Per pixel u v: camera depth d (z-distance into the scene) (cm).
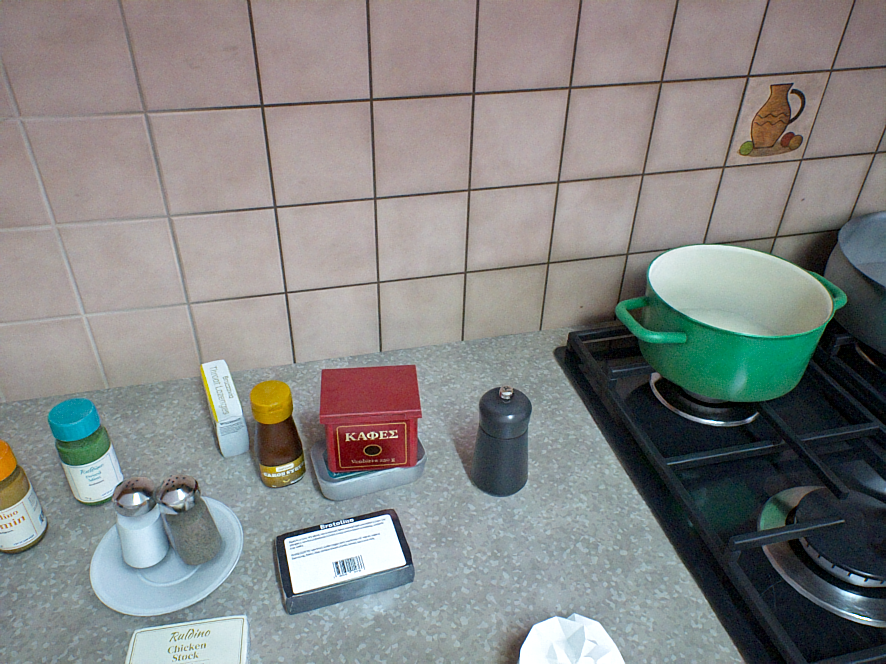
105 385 81.6
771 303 81.7
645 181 83.9
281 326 82.9
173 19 62.5
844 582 61.6
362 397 65.4
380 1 65.7
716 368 70.7
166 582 60.4
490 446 66.6
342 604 59.8
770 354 68.6
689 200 87.0
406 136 73.6
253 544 64.6
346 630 57.9
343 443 65.8
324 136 71.5
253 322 81.6
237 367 84.6
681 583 62.1
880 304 77.9
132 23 61.9
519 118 75.5
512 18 69.5
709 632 58.4
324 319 83.8
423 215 79.2
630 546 65.1
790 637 57.4
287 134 70.5
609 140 79.6
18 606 59.3
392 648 56.7
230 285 78.3
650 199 85.5
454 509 68.2
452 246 82.4
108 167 68.2
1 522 60.7
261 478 69.7
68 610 59.0
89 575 61.7
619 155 81.0
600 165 81.2
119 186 69.4
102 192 69.3
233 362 84.1
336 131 71.5
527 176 79.7
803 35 78.3
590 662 51.2
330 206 75.9
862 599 59.7
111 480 67.1
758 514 67.5
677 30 74.4
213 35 64.0
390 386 66.7
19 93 62.9
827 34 78.9
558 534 66.1
